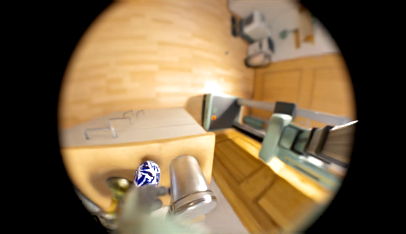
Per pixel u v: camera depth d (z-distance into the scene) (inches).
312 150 4.75
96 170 4.39
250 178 21.24
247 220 8.16
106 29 12.84
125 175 6.17
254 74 53.85
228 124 41.80
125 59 21.79
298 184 14.81
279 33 27.90
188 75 35.95
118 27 15.12
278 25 27.26
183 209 3.63
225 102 37.10
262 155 17.27
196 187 5.25
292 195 12.50
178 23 25.36
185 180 5.75
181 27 26.67
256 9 25.46
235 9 28.99
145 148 6.71
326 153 2.89
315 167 9.40
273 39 33.91
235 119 43.14
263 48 34.99
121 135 8.22
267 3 19.34
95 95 19.21
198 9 25.48
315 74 20.14
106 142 6.11
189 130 11.84
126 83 25.01
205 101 38.92
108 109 23.60
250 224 7.43
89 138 5.66
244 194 16.39
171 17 22.93
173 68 32.10
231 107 39.53
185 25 26.94
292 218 7.49
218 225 8.16
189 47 31.73
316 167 9.26
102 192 4.81
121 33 16.86
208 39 33.80
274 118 15.36
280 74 36.58
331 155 2.51
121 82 23.85
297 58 25.75
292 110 16.50
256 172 23.63
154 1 16.31
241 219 8.46
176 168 7.10
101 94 20.59
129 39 19.53
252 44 40.41
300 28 18.23
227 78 45.49
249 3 22.80
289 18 20.04
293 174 18.88
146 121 14.69
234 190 17.90
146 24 20.03
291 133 12.61
